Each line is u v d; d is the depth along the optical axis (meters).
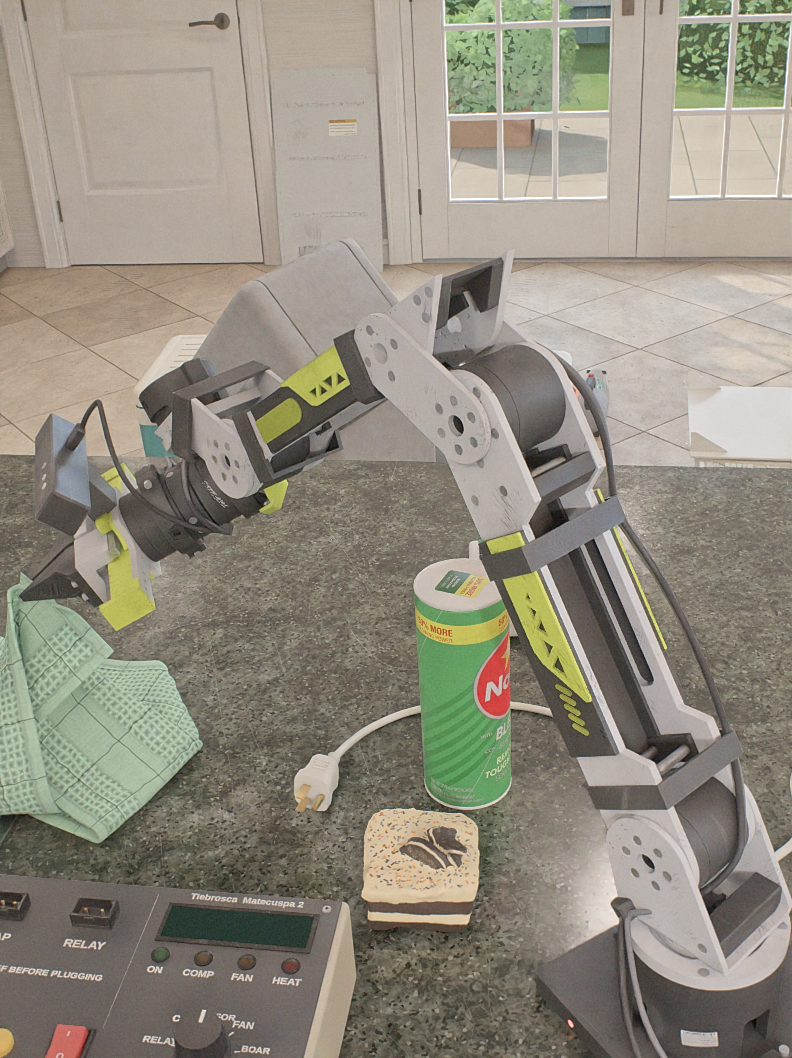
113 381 4.138
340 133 4.830
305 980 0.699
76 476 0.880
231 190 5.045
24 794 0.914
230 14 4.705
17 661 0.923
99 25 4.801
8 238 5.198
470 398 0.648
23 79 4.928
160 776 0.952
